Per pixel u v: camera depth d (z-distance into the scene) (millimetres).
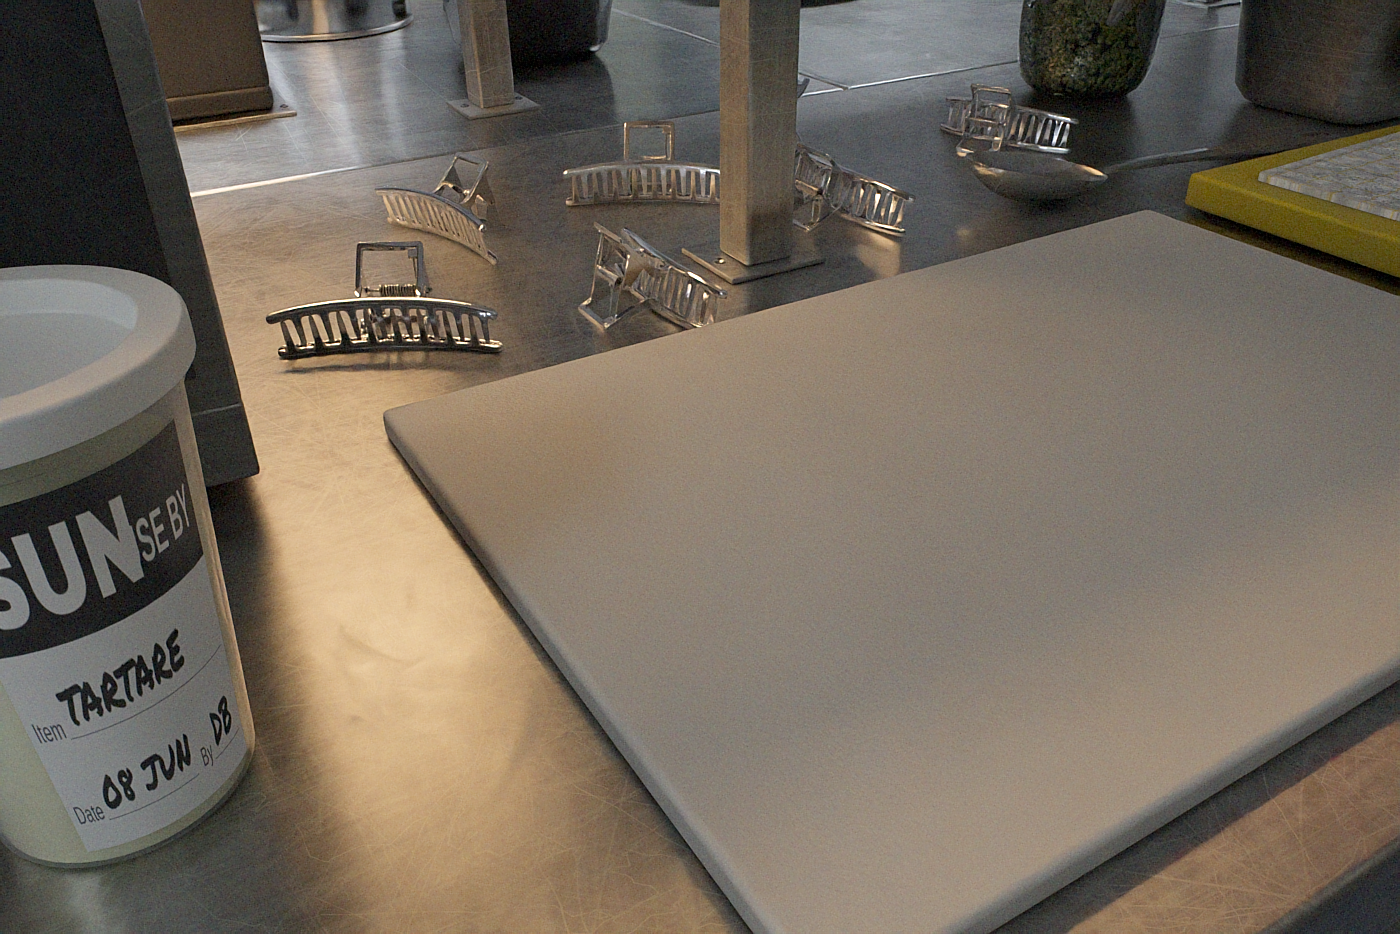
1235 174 661
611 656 323
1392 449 416
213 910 266
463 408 450
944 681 312
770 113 560
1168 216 668
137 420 282
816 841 266
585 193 690
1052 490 394
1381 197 611
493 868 275
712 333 507
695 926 261
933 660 320
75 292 265
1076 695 307
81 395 215
